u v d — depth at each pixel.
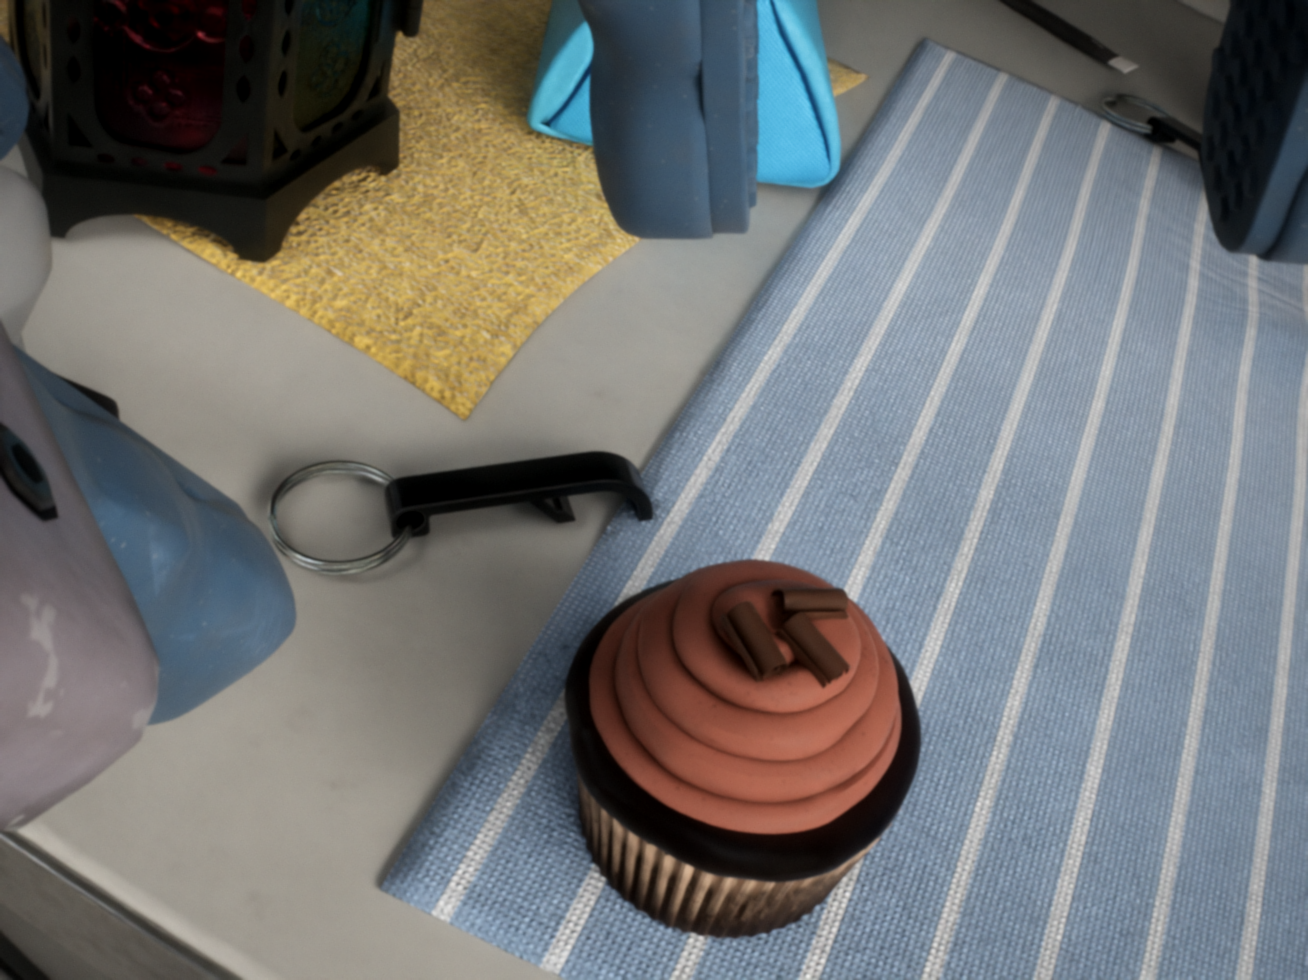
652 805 0.239
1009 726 0.317
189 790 0.266
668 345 0.385
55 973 0.421
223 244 0.374
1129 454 0.394
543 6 0.503
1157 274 0.464
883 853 0.287
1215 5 0.643
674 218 0.133
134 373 0.338
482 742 0.286
